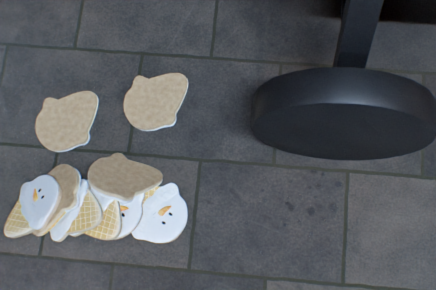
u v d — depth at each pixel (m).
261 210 0.916
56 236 0.886
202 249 0.904
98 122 0.964
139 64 0.988
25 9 1.023
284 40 0.988
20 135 0.964
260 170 0.932
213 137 0.950
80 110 0.956
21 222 0.900
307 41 0.985
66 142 0.945
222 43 0.991
